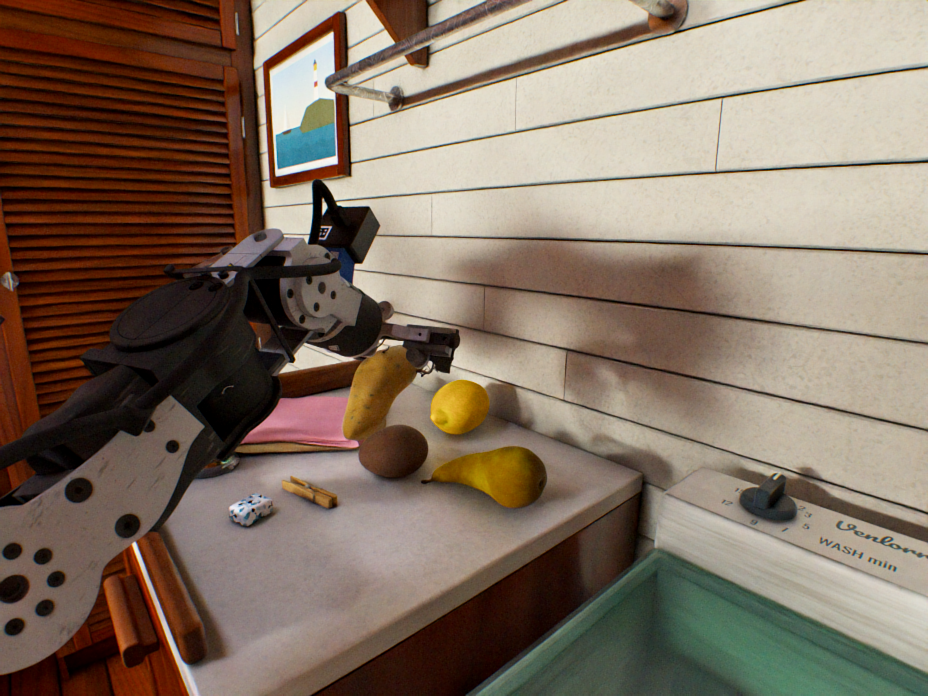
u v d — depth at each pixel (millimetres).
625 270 568
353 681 342
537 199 648
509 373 733
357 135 945
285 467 588
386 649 358
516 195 673
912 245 375
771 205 447
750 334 477
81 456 203
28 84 968
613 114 553
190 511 491
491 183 704
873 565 332
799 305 442
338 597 379
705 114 477
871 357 406
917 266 374
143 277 1183
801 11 404
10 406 1059
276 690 301
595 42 551
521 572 454
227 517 482
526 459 487
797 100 418
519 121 650
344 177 1002
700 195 493
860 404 417
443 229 797
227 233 1295
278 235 318
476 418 669
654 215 533
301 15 1042
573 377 647
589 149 579
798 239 435
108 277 1126
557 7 580
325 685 326
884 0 362
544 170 632
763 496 386
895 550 348
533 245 664
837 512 441
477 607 420
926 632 301
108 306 1139
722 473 518
